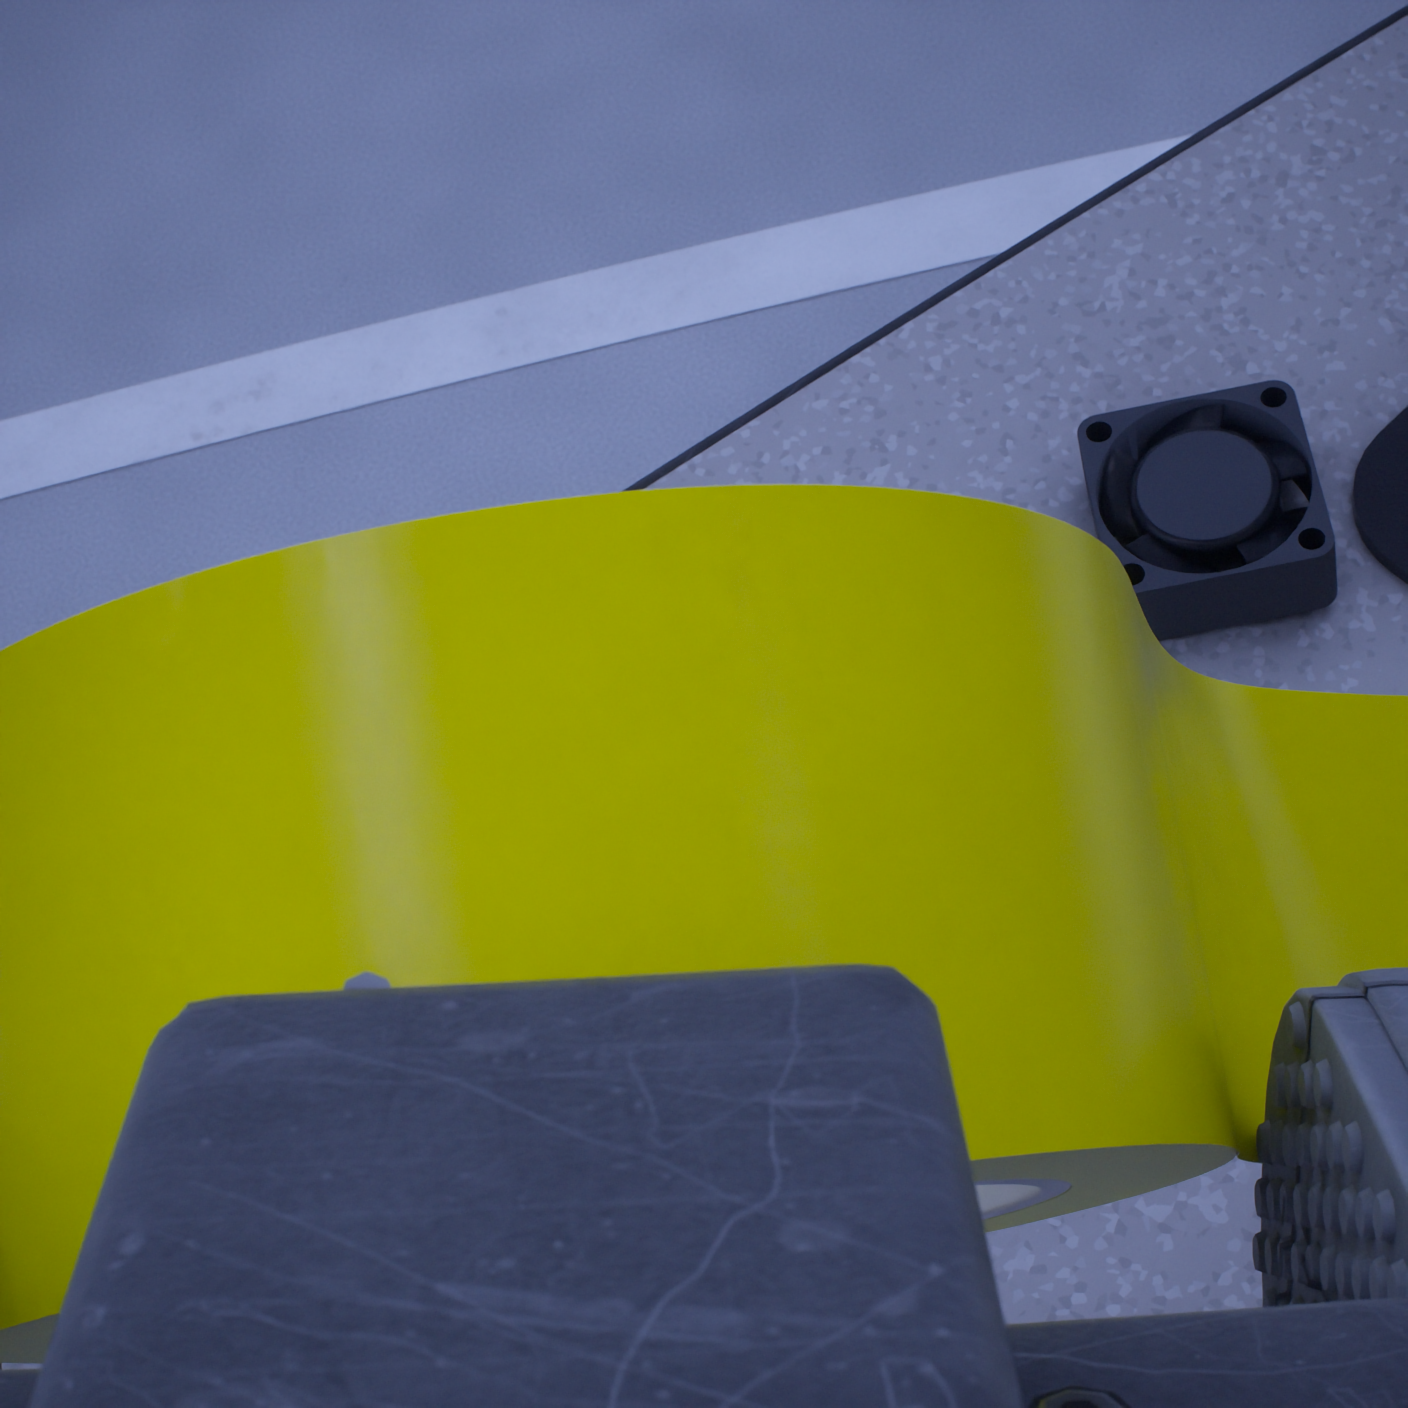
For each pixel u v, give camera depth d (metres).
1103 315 0.488
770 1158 0.105
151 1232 0.101
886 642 0.166
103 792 0.165
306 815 0.160
